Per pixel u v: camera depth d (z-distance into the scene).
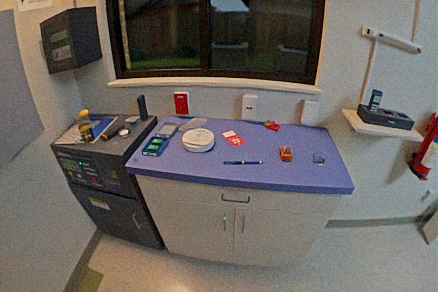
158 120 1.097
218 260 1.151
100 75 0.975
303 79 0.894
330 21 0.678
